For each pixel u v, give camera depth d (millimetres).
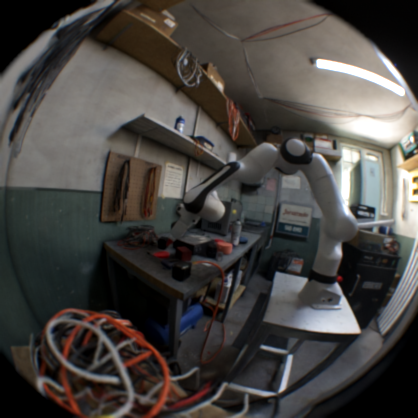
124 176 781
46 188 431
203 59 920
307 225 1944
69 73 286
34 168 357
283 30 327
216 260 745
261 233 1631
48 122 341
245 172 507
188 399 70
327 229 417
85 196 618
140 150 847
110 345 94
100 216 709
